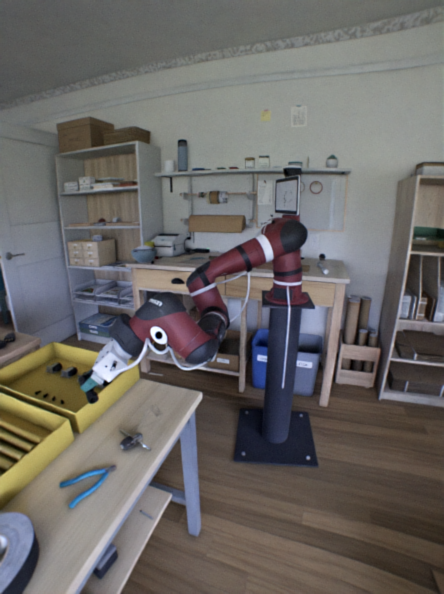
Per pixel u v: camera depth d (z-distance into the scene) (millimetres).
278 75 1950
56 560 452
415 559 1010
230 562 1016
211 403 1989
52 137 2475
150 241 2279
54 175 2575
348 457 1489
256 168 2043
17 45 1860
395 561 1004
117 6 1522
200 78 2144
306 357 1939
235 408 1935
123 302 2633
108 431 759
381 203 1995
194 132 2292
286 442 1608
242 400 2017
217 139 2250
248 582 954
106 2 1492
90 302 2714
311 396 2036
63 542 478
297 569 989
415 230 1897
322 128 1980
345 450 1539
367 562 1003
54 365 1023
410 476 1343
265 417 1598
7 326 3235
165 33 1781
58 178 2442
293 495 1289
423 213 1902
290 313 1363
